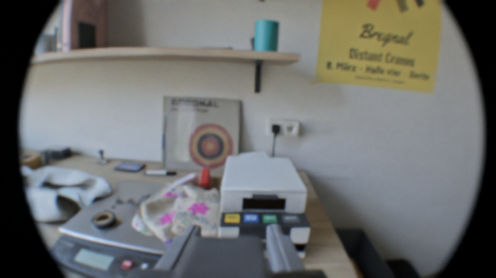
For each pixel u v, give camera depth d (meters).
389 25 0.784
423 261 1.151
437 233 1.085
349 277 0.410
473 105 0.866
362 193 1.001
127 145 0.943
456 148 0.931
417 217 1.046
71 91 0.872
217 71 0.848
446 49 0.800
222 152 0.881
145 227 0.458
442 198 1.014
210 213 0.489
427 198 1.012
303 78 0.852
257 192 0.464
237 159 0.621
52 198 0.468
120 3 0.770
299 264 0.115
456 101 0.864
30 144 0.951
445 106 0.873
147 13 0.784
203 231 0.435
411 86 0.852
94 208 0.511
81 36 0.640
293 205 0.477
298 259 0.120
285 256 0.123
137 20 0.791
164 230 0.435
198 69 0.847
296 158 0.951
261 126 0.911
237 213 0.465
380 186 0.990
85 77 0.855
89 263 0.363
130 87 0.868
